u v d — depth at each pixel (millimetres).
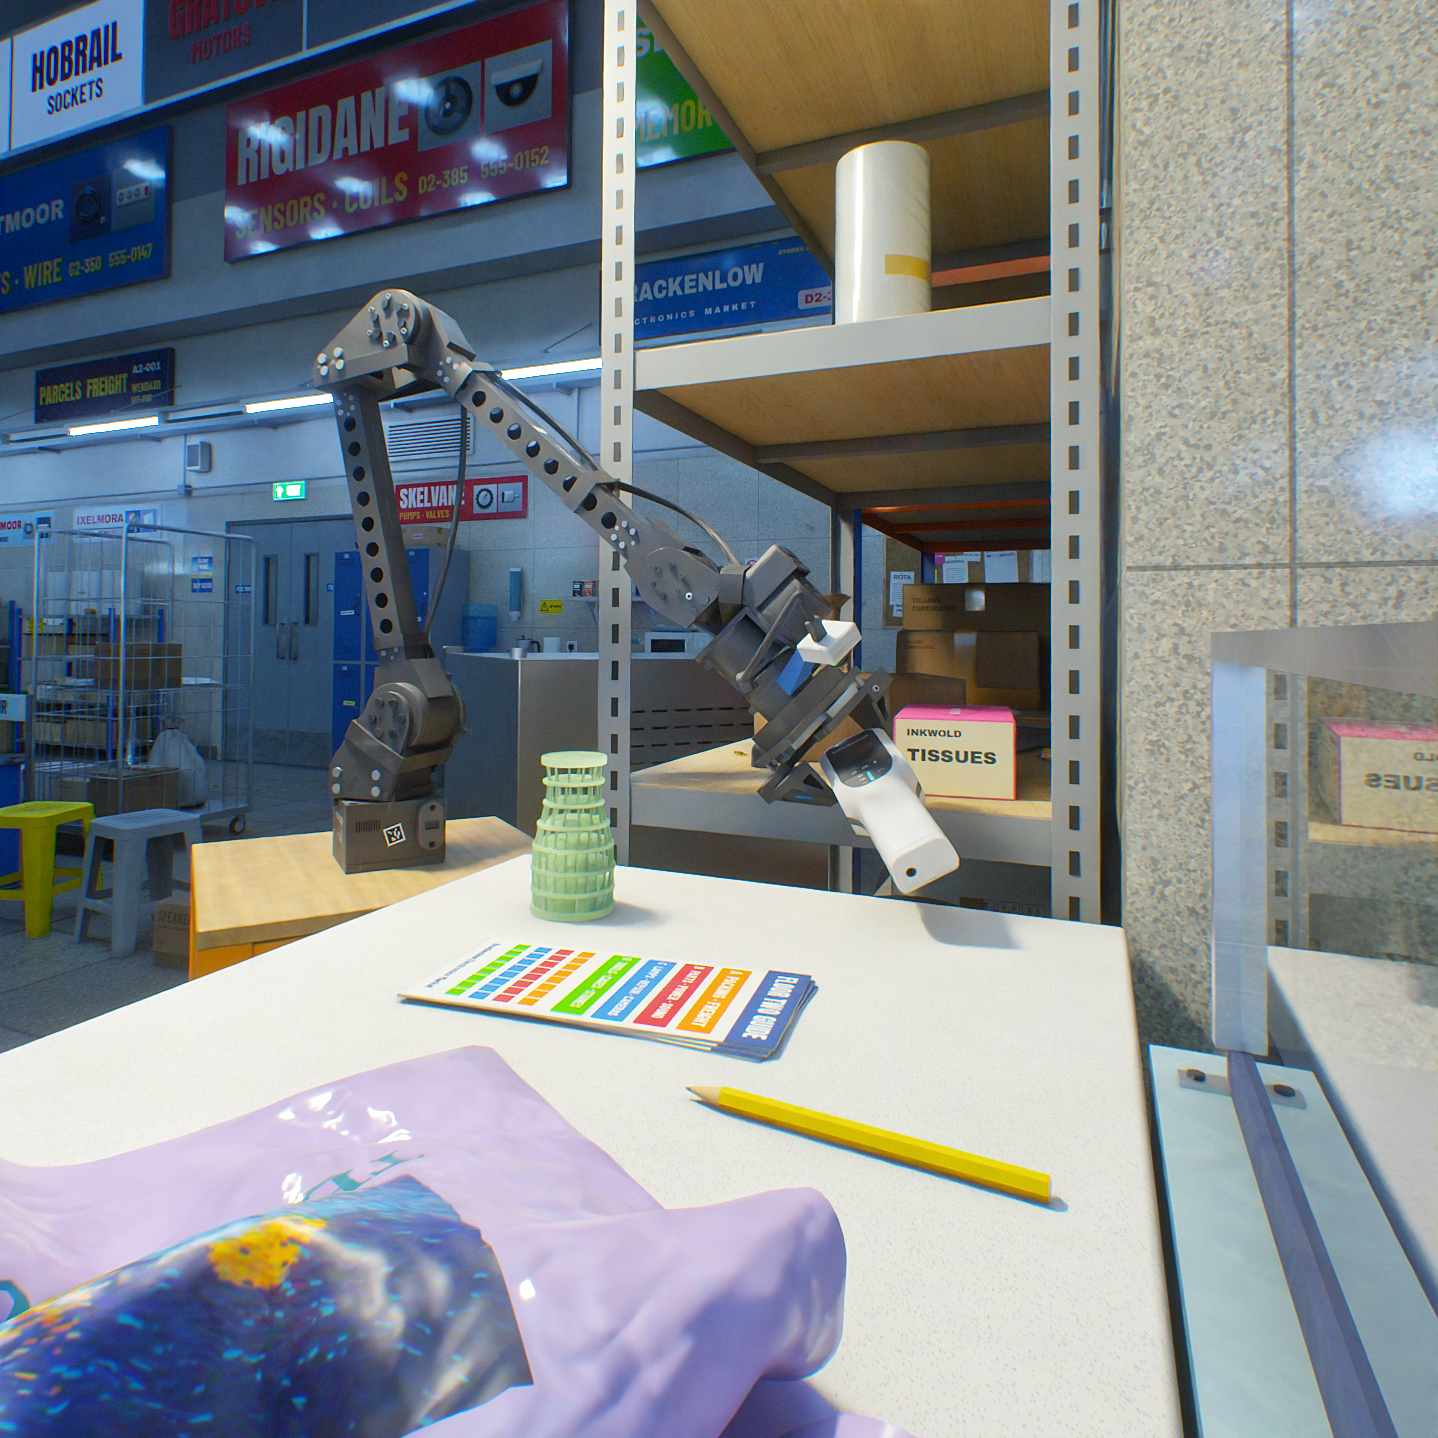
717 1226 218
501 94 7017
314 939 596
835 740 1103
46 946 3317
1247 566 613
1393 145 585
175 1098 391
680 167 6462
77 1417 174
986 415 1176
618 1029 457
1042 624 2187
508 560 6981
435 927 622
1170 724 629
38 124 9225
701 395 1088
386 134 7474
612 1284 196
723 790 900
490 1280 193
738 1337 195
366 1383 173
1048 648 2181
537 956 555
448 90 7226
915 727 879
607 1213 282
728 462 6265
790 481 1545
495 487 7037
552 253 6565
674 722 2152
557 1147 331
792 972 543
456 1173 279
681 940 599
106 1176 330
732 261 6220
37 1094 394
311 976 532
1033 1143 362
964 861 1891
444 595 6831
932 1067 425
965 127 1276
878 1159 350
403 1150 311
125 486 8793
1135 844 636
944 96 1238
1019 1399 240
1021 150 1374
